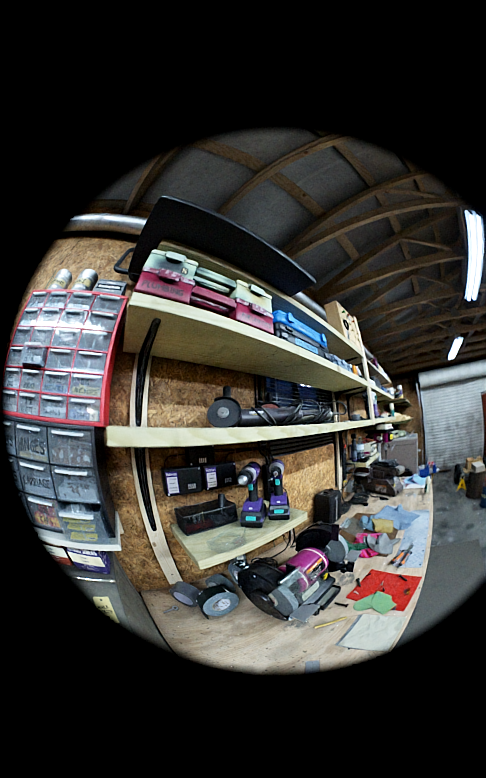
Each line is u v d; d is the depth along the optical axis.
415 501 0.992
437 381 3.280
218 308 0.504
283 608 0.275
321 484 1.188
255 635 0.187
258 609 0.330
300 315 0.812
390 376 4.341
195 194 0.498
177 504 0.537
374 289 1.697
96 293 0.272
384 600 0.258
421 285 1.681
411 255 1.215
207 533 0.475
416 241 0.837
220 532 0.492
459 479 2.055
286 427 0.573
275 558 0.695
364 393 1.433
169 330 0.417
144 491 0.438
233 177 0.451
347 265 1.391
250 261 0.503
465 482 1.980
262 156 0.302
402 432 1.935
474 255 0.387
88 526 0.165
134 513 0.406
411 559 0.432
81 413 0.258
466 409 2.857
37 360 0.125
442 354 2.809
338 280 1.442
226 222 0.325
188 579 0.438
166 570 0.383
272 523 0.572
